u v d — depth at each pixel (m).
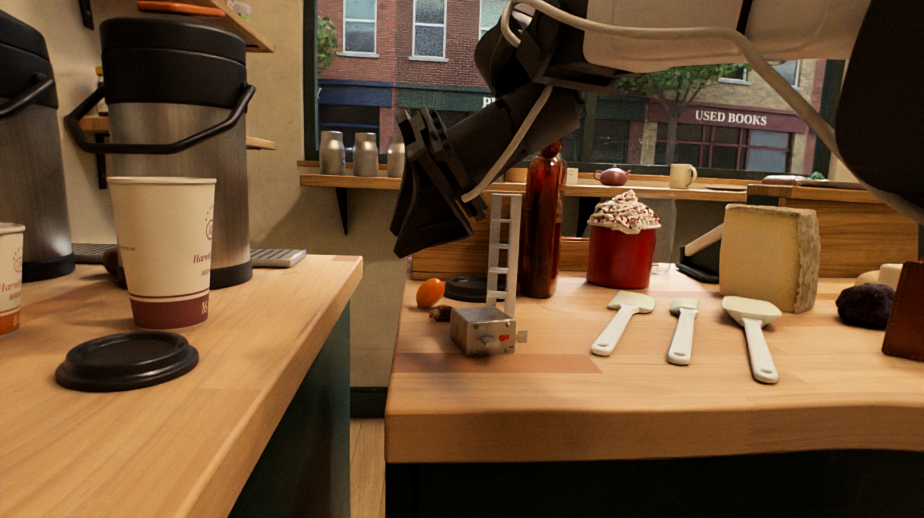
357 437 2.049
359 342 2.163
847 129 0.200
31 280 0.596
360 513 1.588
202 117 0.563
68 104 0.986
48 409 0.292
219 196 0.593
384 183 1.782
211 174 0.581
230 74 0.583
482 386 0.358
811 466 0.376
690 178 2.156
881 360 0.440
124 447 0.257
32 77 0.584
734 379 0.389
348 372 0.893
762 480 0.374
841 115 0.201
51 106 0.612
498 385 0.360
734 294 0.670
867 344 0.486
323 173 1.856
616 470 0.359
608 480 0.360
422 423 0.321
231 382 0.347
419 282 0.694
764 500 0.378
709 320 0.558
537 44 0.370
